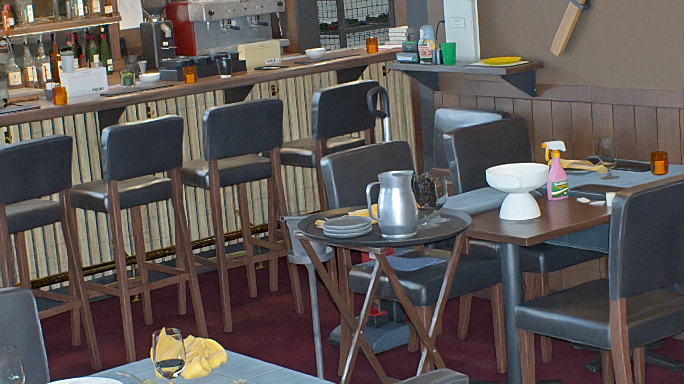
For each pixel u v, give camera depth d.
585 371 6.036
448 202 5.784
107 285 7.089
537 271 6.102
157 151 6.691
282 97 8.472
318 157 7.311
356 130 7.439
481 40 6.961
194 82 7.870
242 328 7.083
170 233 8.104
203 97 8.135
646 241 4.957
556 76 6.637
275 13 10.824
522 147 6.612
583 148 6.591
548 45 6.641
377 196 6.158
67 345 7.048
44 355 4.278
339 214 5.522
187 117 8.108
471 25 6.868
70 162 6.458
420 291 5.734
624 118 6.378
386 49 8.705
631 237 4.907
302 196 8.629
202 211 8.201
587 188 5.816
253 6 10.475
